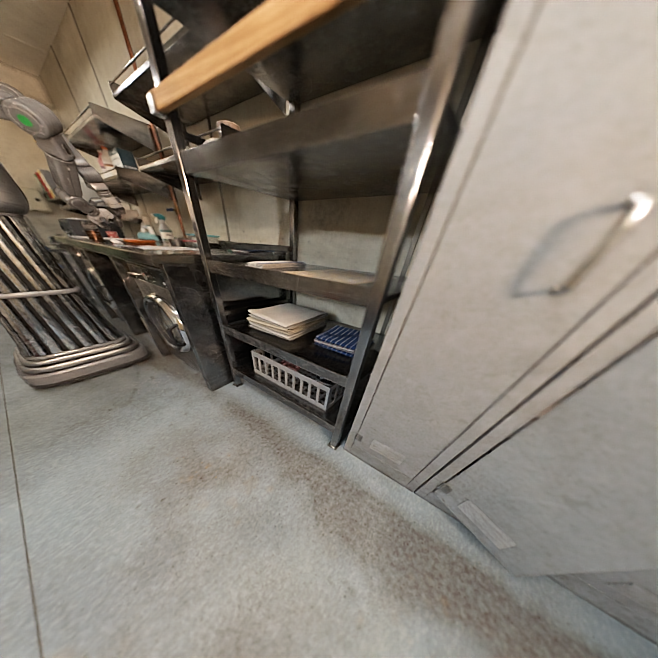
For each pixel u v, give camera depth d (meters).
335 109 0.337
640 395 0.292
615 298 0.276
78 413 0.995
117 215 1.176
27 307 0.970
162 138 1.284
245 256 0.954
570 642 0.486
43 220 2.679
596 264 0.271
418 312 0.434
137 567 0.551
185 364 1.430
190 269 0.807
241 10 0.466
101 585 0.519
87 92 1.500
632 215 0.219
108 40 1.156
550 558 0.440
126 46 1.105
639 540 0.326
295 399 0.991
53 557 0.558
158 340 1.422
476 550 0.626
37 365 1.056
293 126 0.385
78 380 1.174
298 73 0.628
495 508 0.519
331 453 0.888
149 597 0.507
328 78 0.639
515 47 0.231
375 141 0.375
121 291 1.579
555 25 0.213
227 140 0.480
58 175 0.793
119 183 1.405
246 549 0.596
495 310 0.357
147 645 0.448
